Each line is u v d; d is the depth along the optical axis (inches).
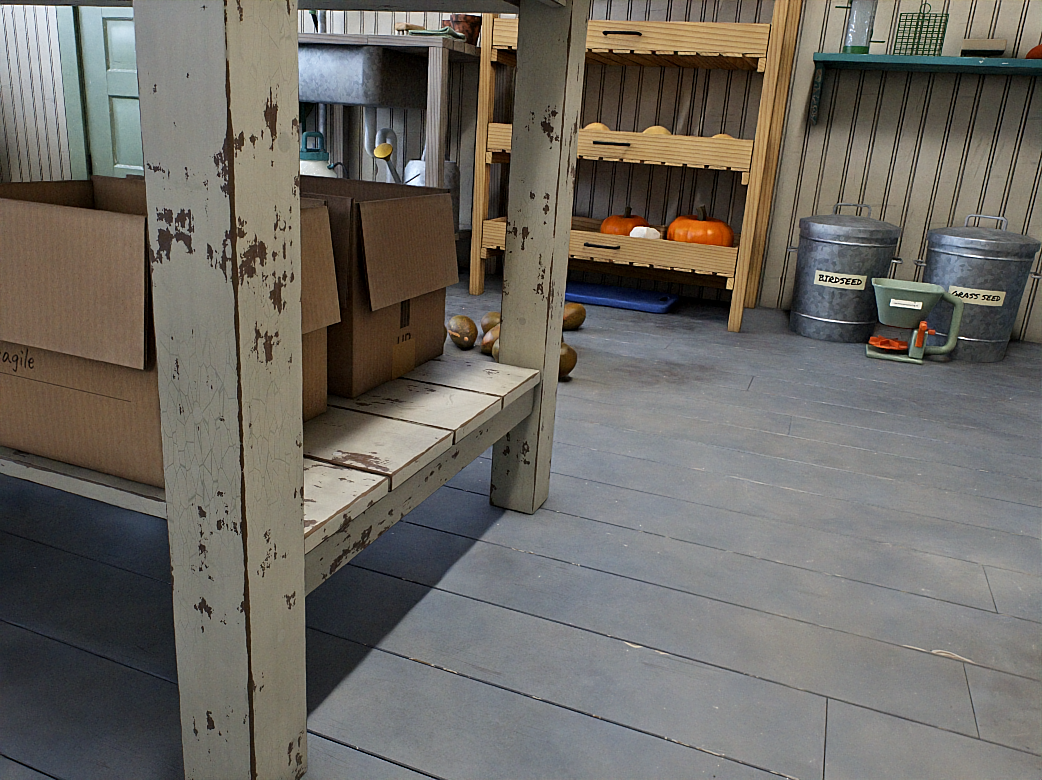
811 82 103.56
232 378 21.01
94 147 148.79
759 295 112.50
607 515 47.73
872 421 67.61
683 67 106.26
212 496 22.32
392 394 38.99
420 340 43.24
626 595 39.55
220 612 23.35
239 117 19.36
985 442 64.41
